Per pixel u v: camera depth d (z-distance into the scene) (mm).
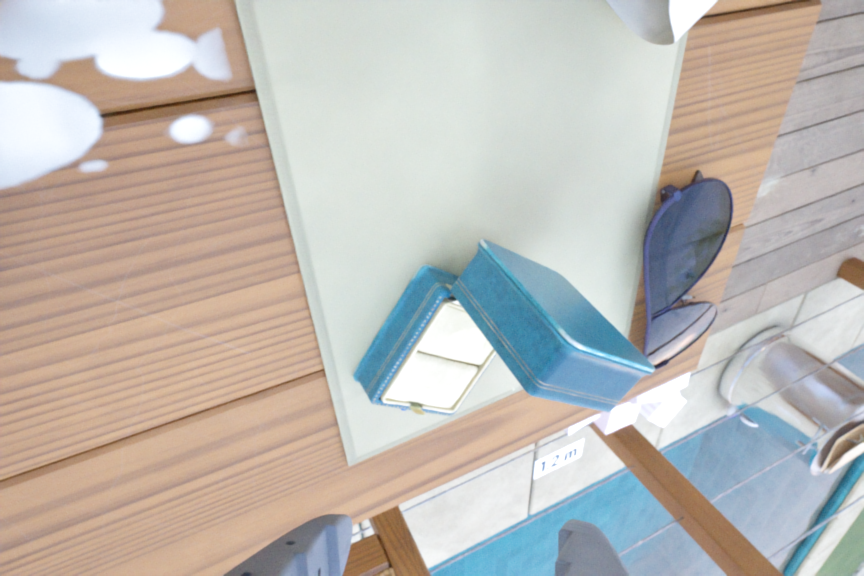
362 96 199
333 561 107
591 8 221
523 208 260
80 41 157
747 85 290
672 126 280
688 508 1418
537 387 192
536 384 192
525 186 254
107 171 178
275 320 235
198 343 224
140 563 273
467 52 208
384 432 299
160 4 161
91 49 159
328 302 238
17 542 235
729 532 1366
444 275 254
